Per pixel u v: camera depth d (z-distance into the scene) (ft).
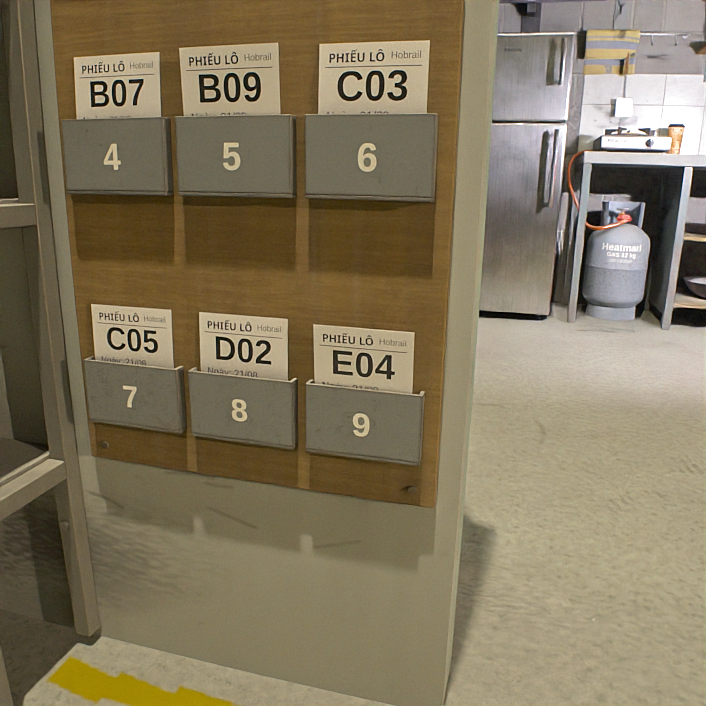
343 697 2.591
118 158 2.119
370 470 2.240
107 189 2.162
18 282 2.487
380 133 1.873
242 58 1.922
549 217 9.297
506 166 9.266
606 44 9.910
